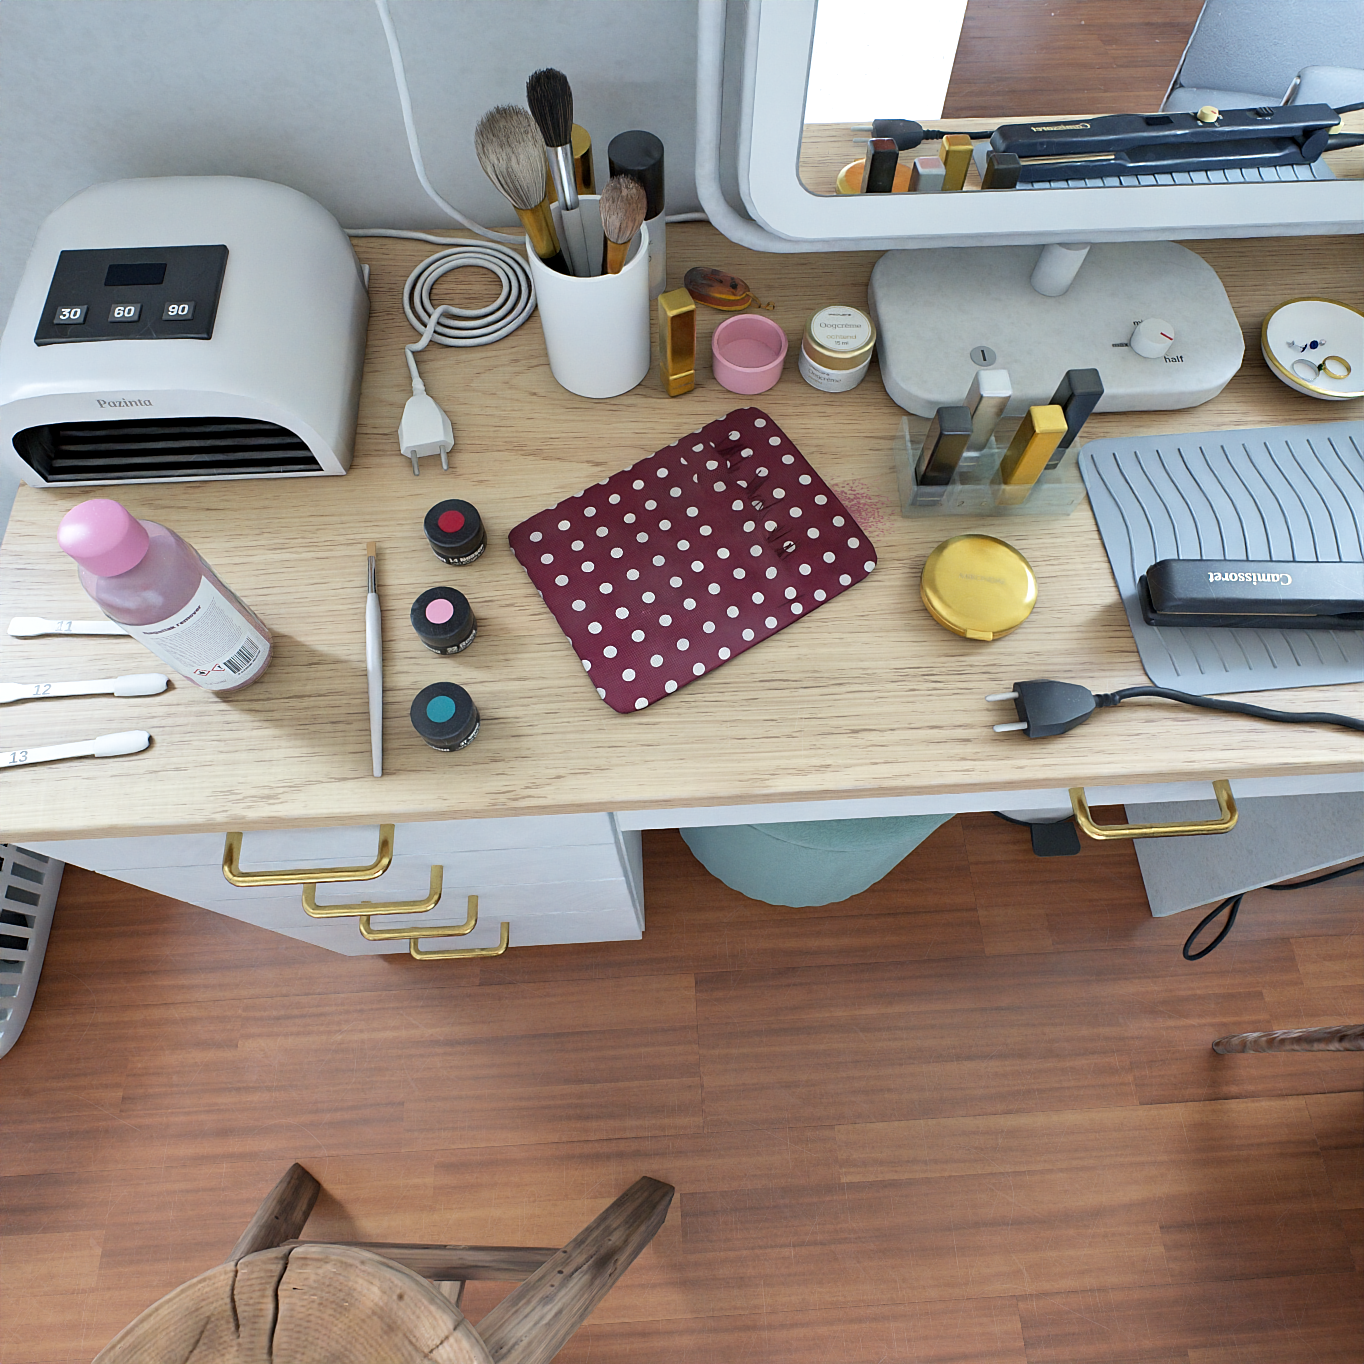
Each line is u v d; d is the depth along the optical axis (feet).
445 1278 2.788
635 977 3.886
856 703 1.708
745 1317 3.398
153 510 1.871
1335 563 1.692
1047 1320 3.401
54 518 1.861
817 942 3.950
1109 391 1.919
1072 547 1.851
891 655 1.749
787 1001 3.852
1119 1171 3.602
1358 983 3.897
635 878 3.097
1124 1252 3.491
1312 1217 3.543
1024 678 1.732
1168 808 3.825
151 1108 3.668
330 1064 3.739
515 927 3.214
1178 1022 3.829
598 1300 2.744
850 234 1.775
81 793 1.627
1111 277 2.048
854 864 3.052
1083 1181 3.587
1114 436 1.965
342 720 1.687
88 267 1.728
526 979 3.880
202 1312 1.870
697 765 1.657
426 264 2.137
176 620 1.447
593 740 1.675
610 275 1.696
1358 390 1.976
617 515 1.848
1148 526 1.865
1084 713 1.651
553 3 1.792
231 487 1.895
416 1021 3.809
